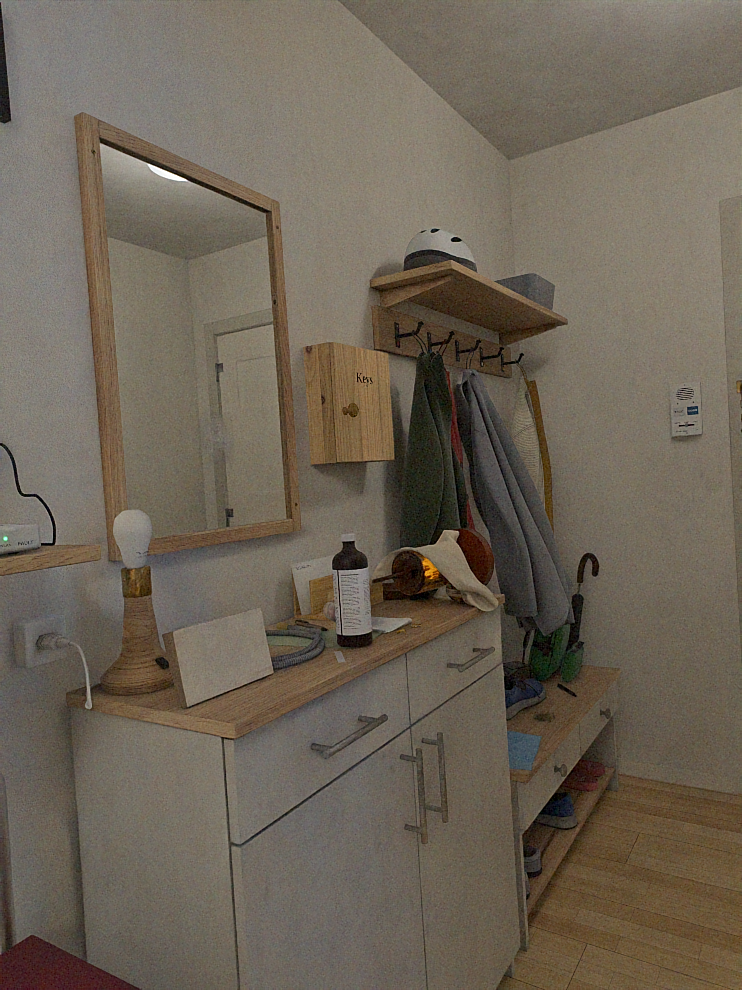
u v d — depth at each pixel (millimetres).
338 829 1101
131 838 1035
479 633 1581
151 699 1027
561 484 2831
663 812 2446
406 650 1278
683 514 2594
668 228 2567
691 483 2574
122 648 1098
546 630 2150
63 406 1127
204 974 966
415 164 2181
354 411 1621
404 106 2134
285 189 1630
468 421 2286
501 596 1667
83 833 1097
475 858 1516
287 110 1648
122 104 1250
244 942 924
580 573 2774
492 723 1622
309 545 1653
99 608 1168
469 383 2288
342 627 1248
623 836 2307
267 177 1577
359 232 1892
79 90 1177
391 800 1237
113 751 1047
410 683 1310
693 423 2537
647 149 2590
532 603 2131
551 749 1921
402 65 2133
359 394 1700
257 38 1568
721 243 2468
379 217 1984
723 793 2557
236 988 934
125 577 1091
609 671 2570
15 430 1058
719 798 2522
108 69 1228
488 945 1553
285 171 1633
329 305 1761
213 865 945
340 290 1805
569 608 2240
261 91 1572
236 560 1445
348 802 1127
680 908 1930
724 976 1676
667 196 2563
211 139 1433
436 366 1914
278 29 1632
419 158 2205
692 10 1993
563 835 2165
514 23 1992
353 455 1667
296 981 1003
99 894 1084
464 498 1971
